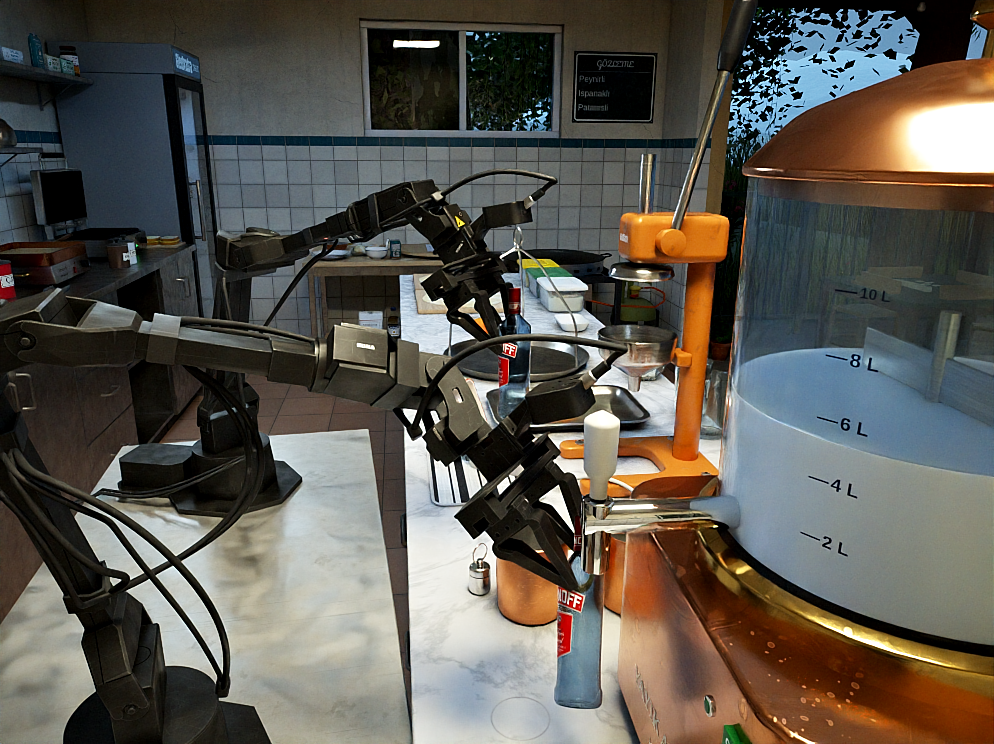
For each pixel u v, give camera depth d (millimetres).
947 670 395
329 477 1292
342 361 573
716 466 1226
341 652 844
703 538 525
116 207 4070
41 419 2379
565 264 4423
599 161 4982
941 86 388
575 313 2366
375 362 584
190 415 4070
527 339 559
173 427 3894
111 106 3922
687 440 1182
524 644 782
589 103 4860
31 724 736
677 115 4700
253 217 4801
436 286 823
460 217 872
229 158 4678
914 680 404
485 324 851
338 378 590
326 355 592
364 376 589
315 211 4839
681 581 518
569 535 665
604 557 500
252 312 4977
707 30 4252
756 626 466
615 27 4748
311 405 4242
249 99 4594
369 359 583
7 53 3047
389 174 4832
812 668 430
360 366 579
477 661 755
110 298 2976
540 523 588
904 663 404
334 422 3981
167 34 4433
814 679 421
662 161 4990
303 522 1136
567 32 4719
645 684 603
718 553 504
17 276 2773
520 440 618
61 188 3565
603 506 487
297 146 4710
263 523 1133
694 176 1015
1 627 884
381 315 4491
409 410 1478
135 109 3941
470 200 4947
